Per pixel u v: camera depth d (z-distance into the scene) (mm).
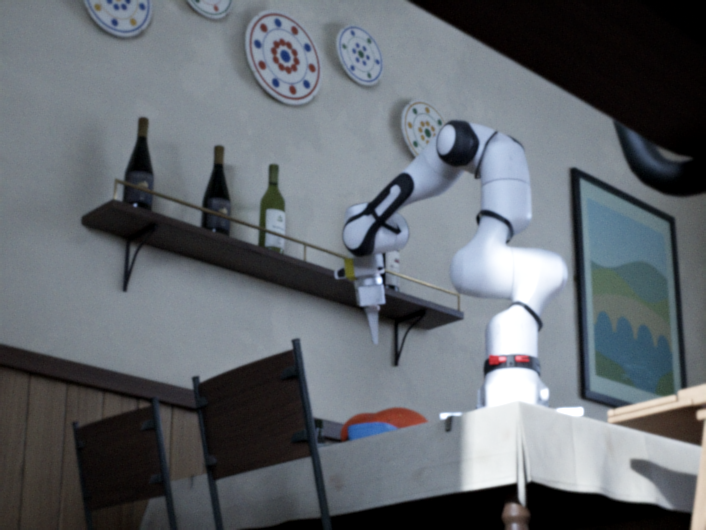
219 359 3503
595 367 4674
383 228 3129
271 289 3699
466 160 2838
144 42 3599
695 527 2221
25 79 3286
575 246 4786
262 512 2823
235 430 2370
